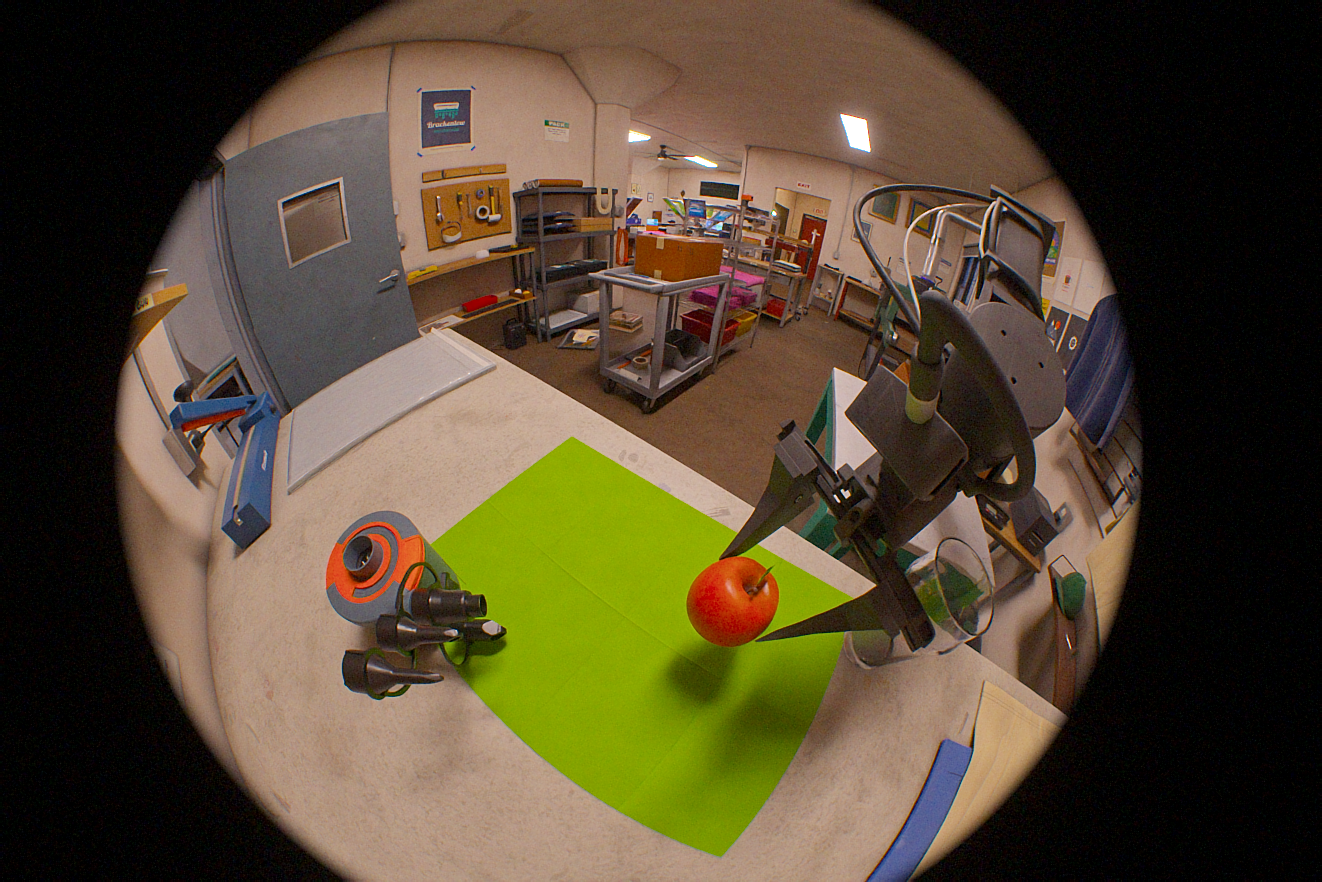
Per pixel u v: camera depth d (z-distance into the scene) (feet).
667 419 6.335
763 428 6.296
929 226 7.934
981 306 0.206
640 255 5.235
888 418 0.265
